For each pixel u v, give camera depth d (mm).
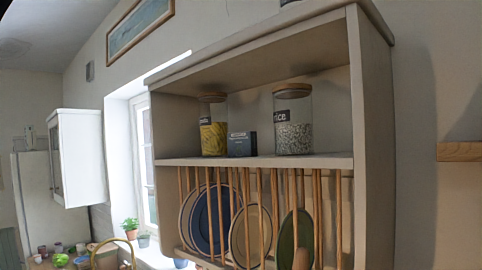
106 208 2017
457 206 517
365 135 396
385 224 516
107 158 1925
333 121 702
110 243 1831
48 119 1965
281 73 721
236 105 946
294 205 563
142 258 1584
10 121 2526
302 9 433
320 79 717
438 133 535
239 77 742
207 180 766
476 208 491
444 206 536
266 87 847
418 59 547
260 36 511
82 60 2292
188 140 962
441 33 507
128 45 1497
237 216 700
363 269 410
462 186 509
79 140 1812
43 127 2813
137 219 2111
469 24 464
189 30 1106
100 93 1951
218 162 634
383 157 493
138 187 2066
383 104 498
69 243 2214
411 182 581
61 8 1581
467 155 329
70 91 2676
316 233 532
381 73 492
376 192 451
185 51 1136
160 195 873
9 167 2527
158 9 1263
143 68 1420
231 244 675
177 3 1158
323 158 445
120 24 1601
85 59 2219
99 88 1963
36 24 1708
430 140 547
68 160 1753
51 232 2098
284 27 474
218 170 730
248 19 875
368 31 428
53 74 2873
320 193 660
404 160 589
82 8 1640
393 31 575
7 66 2387
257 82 809
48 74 2828
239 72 692
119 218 1992
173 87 815
